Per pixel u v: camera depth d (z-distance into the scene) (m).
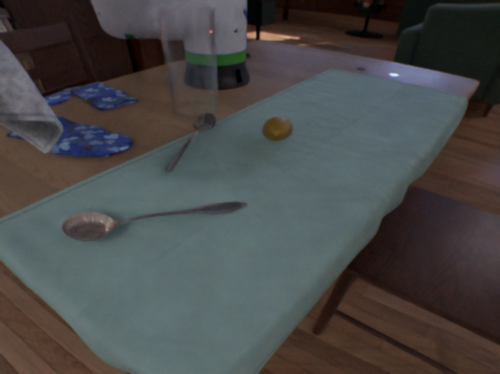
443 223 0.810
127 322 0.312
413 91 0.810
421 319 1.046
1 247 0.384
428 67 2.280
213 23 0.691
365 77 0.887
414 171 0.550
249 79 0.842
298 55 1.054
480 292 0.643
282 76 0.886
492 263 0.704
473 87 0.860
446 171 1.742
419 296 0.640
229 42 0.731
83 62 1.172
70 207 0.447
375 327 1.027
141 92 0.785
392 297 1.118
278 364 0.932
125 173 0.512
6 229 0.408
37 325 1.012
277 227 0.419
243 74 0.812
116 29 0.713
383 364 0.925
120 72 2.040
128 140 0.588
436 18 2.046
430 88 0.835
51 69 1.090
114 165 0.531
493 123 2.245
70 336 0.986
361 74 0.907
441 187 1.626
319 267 0.372
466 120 2.265
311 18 5.423
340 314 0.871
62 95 0.758
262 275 0.359
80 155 0.543
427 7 3.523
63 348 0.953
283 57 1.033
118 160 0.544
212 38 0.716
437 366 0.749
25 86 0.324
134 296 0.336
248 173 0.515
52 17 1.561
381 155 0.562
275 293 0.340
